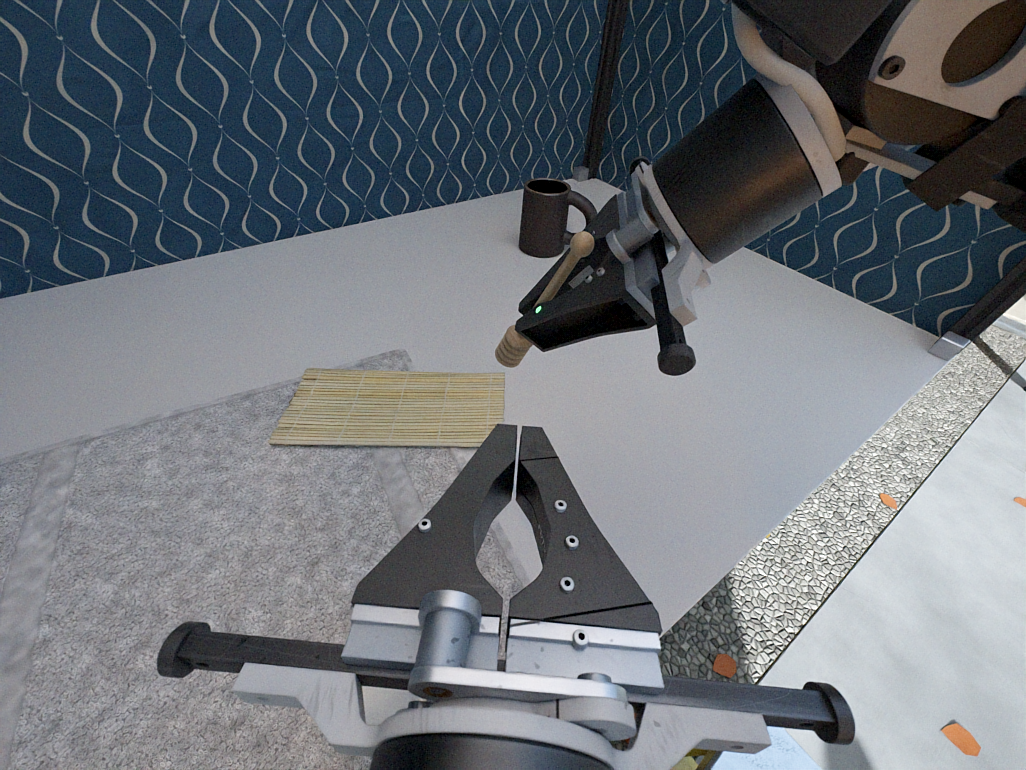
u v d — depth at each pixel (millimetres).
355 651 102
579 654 104
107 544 340
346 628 305
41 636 293
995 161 135
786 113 141
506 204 891
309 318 575
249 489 381
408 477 397
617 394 496
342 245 728
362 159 727
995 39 120
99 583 319
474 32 703
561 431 451
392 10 623
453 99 751
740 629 967
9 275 566
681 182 165
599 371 523
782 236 732
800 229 704
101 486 376
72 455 398
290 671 102
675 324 154
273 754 255
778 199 156
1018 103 125
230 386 477
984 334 1876
